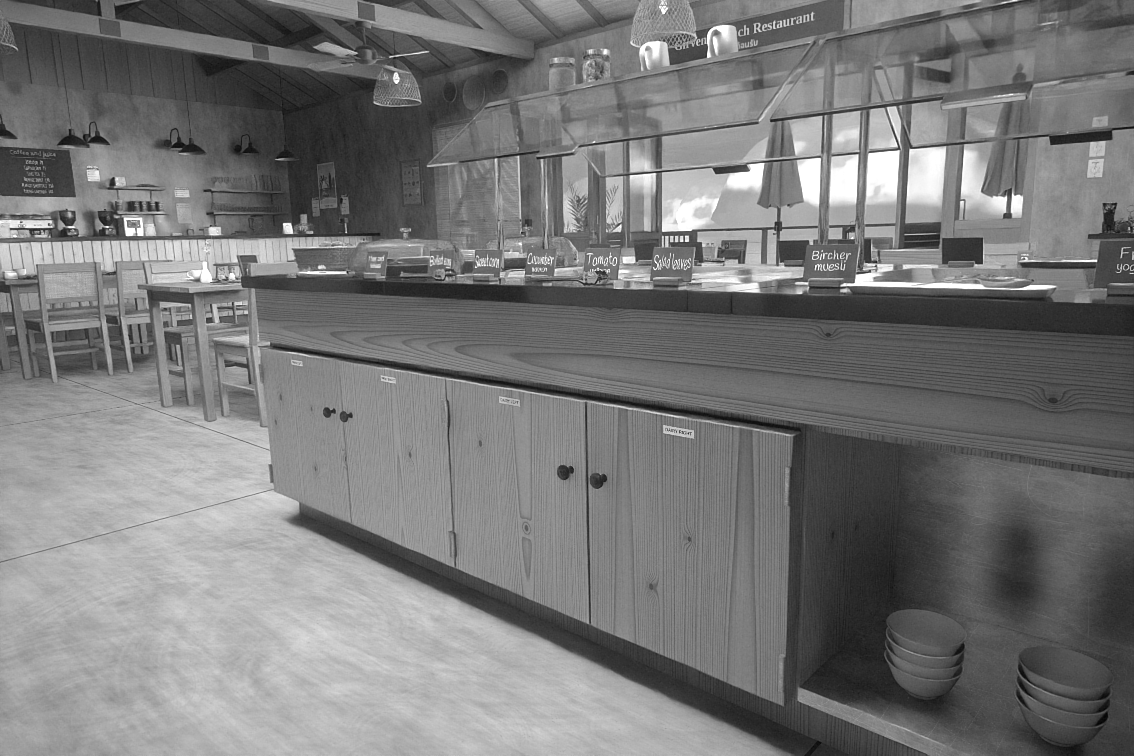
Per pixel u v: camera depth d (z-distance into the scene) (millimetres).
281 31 9795
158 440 3879
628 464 1564
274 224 12508
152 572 2298
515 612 1995
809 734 1472
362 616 1994
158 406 4714
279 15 9582
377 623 1956
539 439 1732
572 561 1719
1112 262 1080
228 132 11818
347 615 2002
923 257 3366
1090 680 1246
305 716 1578
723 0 6930
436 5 8443
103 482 3201
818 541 1407
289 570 2288
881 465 1607
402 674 1722
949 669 1316
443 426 1952
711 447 1420
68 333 7726
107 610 2063
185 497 2982
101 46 10449
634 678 1683
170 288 4226
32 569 2342
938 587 1686
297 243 10148
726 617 1455
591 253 1653
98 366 6398
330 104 11445
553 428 1696
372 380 2161
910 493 1697
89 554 2447
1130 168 5139
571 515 1699
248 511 2806
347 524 2556
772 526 1358
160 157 11145
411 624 1946
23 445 3847
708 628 1489
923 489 1676
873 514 1604
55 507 2904
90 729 1553
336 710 1595
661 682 1666
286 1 6431
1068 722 1197
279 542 2506
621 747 1457
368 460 2241
